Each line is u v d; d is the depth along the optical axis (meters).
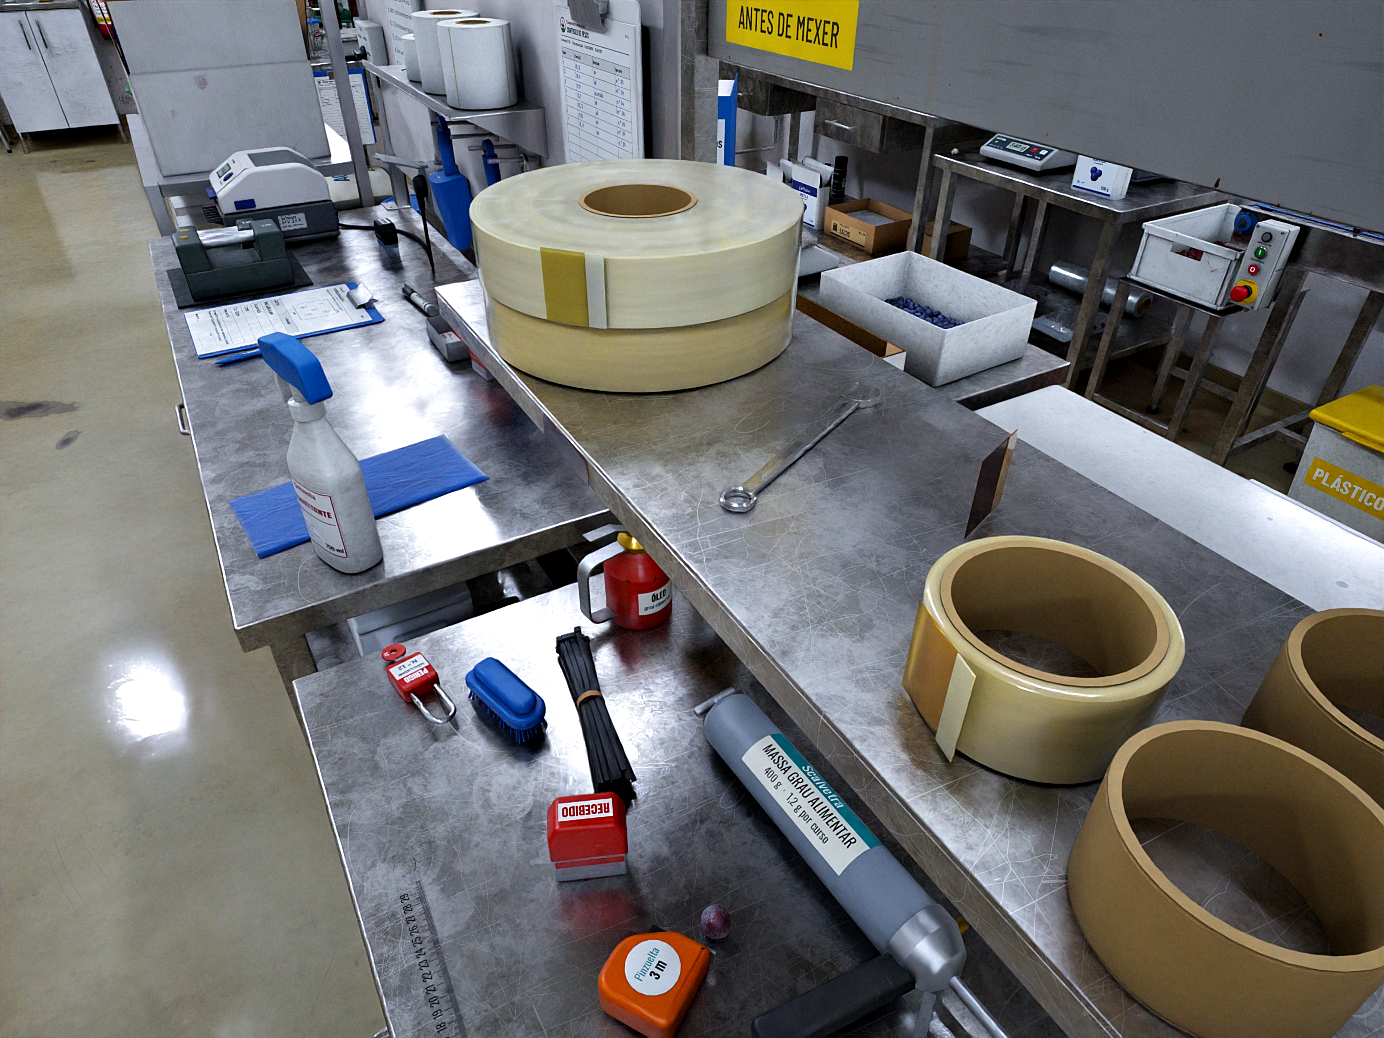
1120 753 0.281
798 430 0.544
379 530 1.093
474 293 0.727
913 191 4.252
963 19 0.498
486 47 1.186
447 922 0.679
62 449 2.892
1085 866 0.280
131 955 1.522
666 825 0.750
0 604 2.267
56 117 6.045
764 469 0.498
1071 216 3.540
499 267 0.564
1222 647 0.389
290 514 1.116
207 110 2.033
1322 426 2.178
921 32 0.527
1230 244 2.290
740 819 0.755
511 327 0.593
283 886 1.628
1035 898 0.292
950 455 0.520
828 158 4.722
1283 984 0.231
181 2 1.899
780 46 0.643
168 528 2.537
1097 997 0.266
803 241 1.709
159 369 3.373
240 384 1.414
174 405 3.139
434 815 0.758
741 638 0.406
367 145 4.630
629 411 0.563
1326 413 2.166
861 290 1.628
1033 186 2.819
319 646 1.804
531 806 0.765
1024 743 0.319
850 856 0.666
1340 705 0.361
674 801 0.770
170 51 1.939
